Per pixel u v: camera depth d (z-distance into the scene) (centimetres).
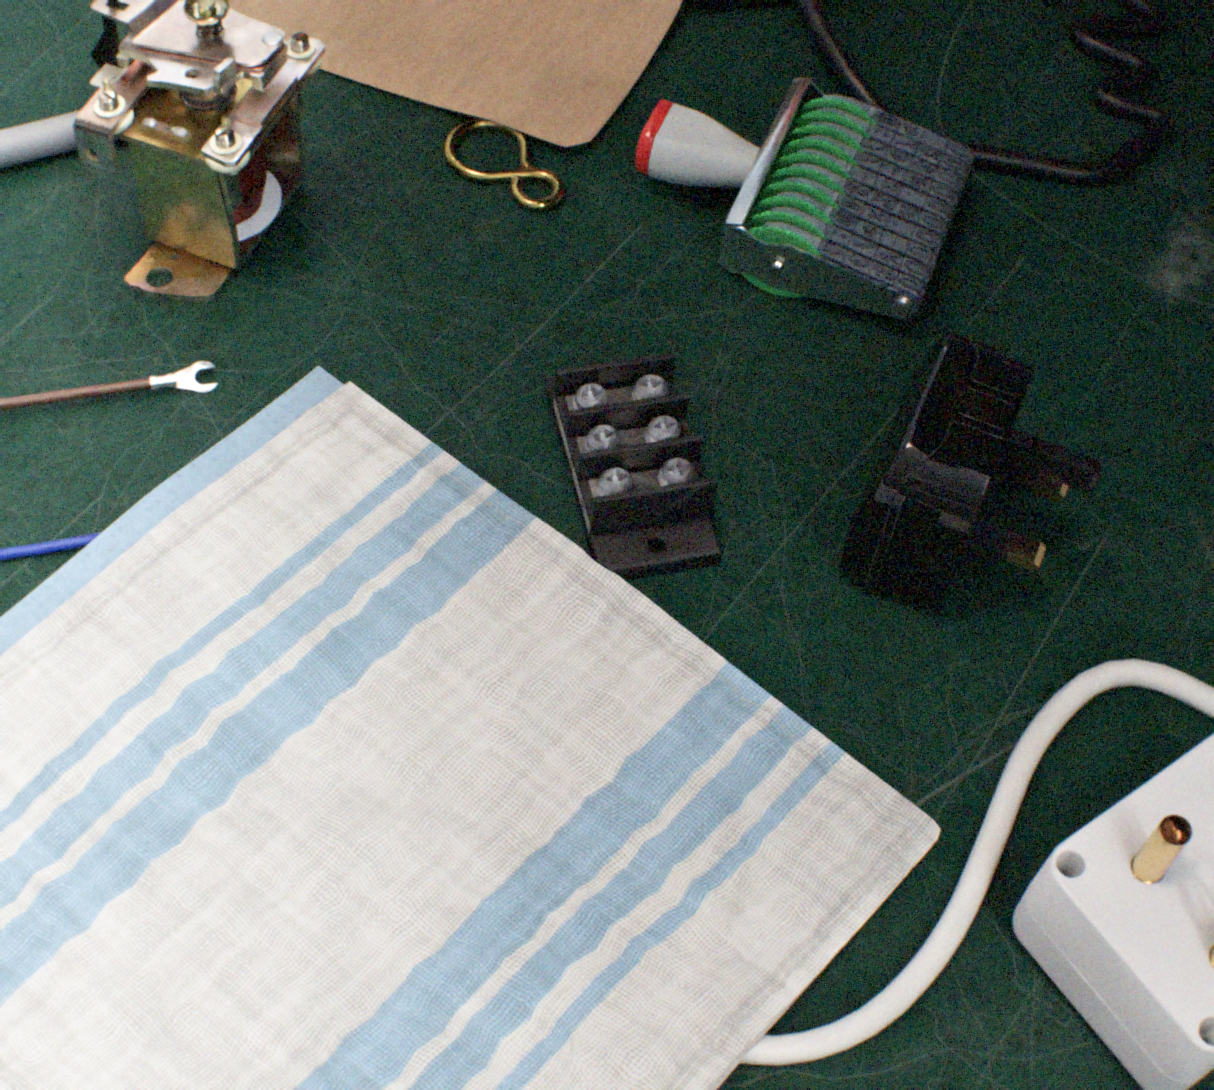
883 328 51.2
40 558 45.7
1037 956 40.9
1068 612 46.5
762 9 58.1
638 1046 38.9
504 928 40.7
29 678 43.2
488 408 48.9
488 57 56.0
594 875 41.6
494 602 45.4
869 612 46.2
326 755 42.9
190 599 44.6
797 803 42.9
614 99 55.0
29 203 52.0
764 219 50.2
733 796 42.9
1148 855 37.9
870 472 48.5
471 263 51.6
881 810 42.9
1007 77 57.1
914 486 42.6
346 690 43.8
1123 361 51.1
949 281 52.3
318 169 53.3
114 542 45.6
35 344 49.3
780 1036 39.6
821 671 45.2
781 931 41.1
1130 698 45.3
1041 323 51.7
